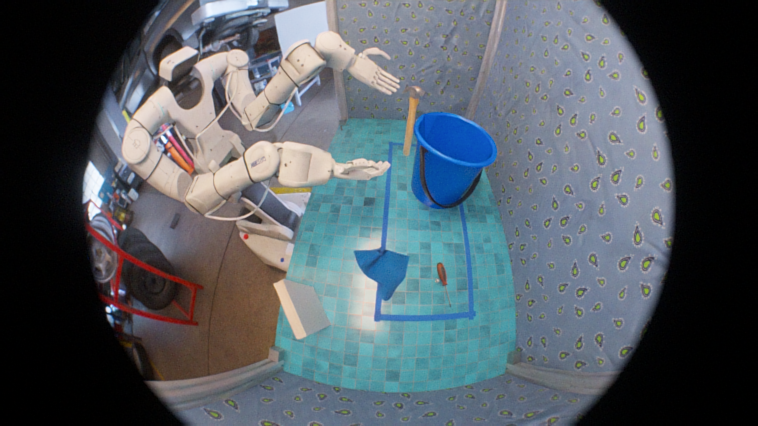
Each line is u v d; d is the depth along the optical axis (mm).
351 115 952
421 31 512
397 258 515
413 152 790
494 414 104
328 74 3872
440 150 647
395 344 372
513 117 484
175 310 705
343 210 613
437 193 535
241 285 1049
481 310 410
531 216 413
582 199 217
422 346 365
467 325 389
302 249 528
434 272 490
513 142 505
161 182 197
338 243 544
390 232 567
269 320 928
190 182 310
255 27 1566
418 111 892
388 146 812
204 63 225
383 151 791
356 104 886
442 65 641
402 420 155
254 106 404
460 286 460
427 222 587
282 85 354
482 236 552
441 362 331
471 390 234
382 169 464
